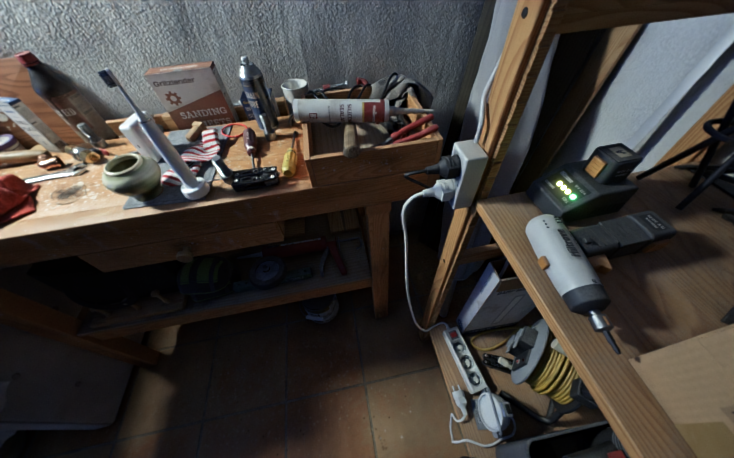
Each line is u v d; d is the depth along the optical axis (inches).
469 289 52.55
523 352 31.25
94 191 23.69
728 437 8.97
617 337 12.74
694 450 10.02
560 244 13.90
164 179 23.87
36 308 30.37
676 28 22.02
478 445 30.91
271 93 29.95
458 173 17.19
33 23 25.65
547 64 25.66
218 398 42.54
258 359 45.98
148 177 20.86
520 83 13.21
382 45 32.76
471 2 31.17
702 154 20.52
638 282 14.46
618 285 14.40
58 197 23.34
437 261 56.91
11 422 30.67
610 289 14.27
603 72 27.01
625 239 14.24
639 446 10.23
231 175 22.78
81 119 28.08
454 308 50.25
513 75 13.04
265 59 31.54
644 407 10.99
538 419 31.92
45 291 36.81
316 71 33.48
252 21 28.66
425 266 56.26
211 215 22.88
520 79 13.10
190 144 27.69
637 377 11.67
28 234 20.79
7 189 22.70
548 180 17.60
